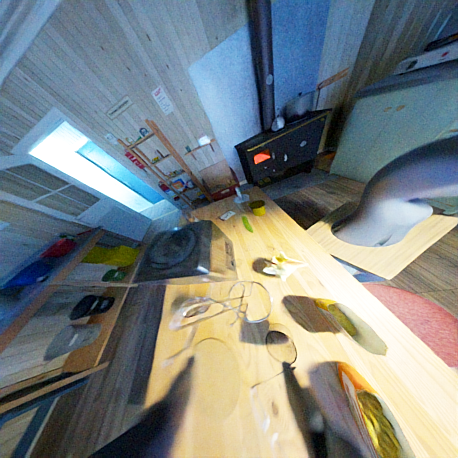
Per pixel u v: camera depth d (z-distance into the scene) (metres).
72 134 2.204
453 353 0.345
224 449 0.246
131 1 0.878
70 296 1.432
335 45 1.159
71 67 1.074
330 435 0.051
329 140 1.933
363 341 0.232
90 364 1.068
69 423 0.933
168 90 1.266
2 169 1.349
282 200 1.658
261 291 0.411
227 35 1.042
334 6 0.994
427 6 0.830
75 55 1.028
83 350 1.193
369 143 1.064
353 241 0.508
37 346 1.119
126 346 1.160
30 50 0.987
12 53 0.980
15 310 0.855
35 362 1.077
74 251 1.259
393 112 0.857
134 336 1.196
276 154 1.491
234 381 0.294
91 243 1.440
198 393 0.305
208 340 0.370
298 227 0.519
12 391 0.950
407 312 0.422
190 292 0.519
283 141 1.359
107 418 0.863
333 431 0.052
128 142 1.576
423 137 0.790
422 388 0.210
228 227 0.703
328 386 0.247
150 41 1.022
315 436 0.052
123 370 1.031
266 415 0.253
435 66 0.703
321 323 0.308
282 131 1.285
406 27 0.931
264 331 0.341
